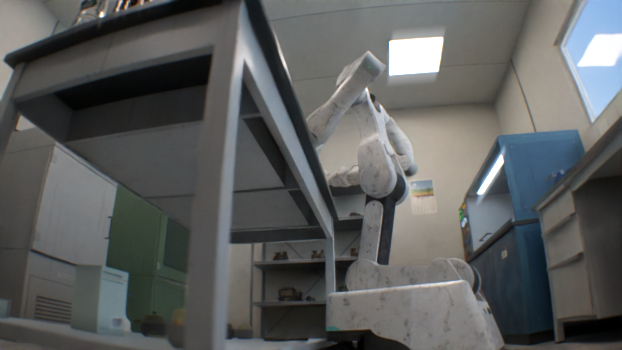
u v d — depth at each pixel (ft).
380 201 5.158
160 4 2.351
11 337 1.662
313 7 11.003
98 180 9.009
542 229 6.789
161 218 11.597
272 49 2.833
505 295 8.108
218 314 1.571
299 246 14.596
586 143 8.125
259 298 14.030
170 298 11.628
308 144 4.255
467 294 3.742
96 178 8.933
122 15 2.406
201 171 1.837
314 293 13.736
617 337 4.953
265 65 2.884
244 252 14.908
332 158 15.870
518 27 11.209
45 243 6.875
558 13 8.484
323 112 4.650
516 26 11.178
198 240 1.689
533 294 6.871
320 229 6.722
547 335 6.517
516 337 7.334
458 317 3.609
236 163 3.848
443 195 14.300
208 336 1.497
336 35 12.141
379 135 5.480
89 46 2.544
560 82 9.168
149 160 3.758
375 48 12.699
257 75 2.631
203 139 1.913
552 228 6.117
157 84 3.178
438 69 13.574
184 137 3.337
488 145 14.743
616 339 4.750
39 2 9.549
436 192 14.407
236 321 13.805
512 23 11.075
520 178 7.964
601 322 6.299
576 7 7.701
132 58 2.349
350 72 4.626
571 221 5.524
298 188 4.447
